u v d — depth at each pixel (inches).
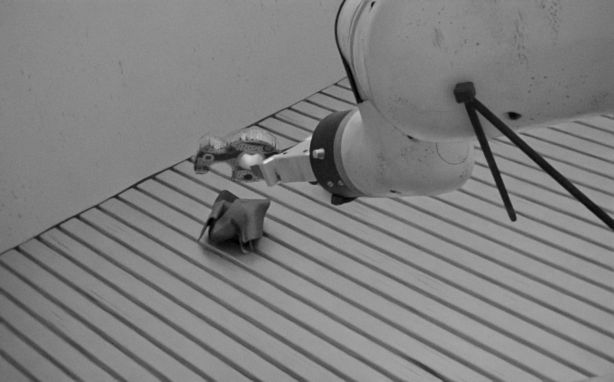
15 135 79.77
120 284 75.51
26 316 74.29
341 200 55.95
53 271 78.57
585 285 67.07
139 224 81.57
